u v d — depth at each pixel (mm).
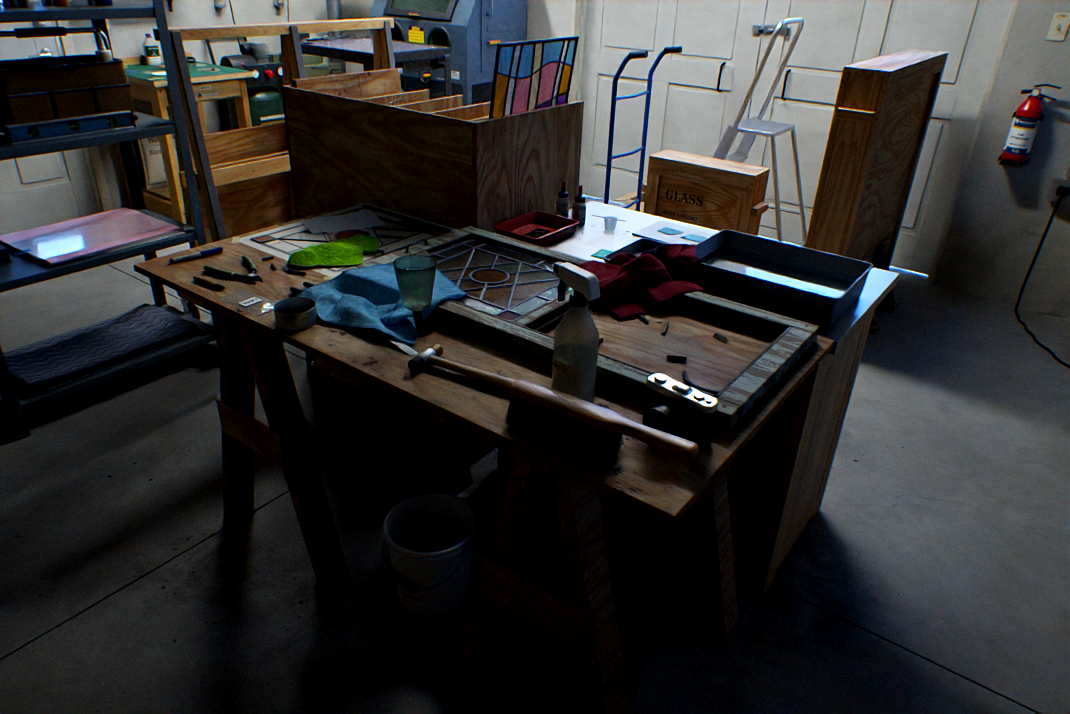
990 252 3883
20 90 2390
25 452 2502
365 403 2503
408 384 1372
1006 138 3663
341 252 1914
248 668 1783
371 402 2502
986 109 3670
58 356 2800
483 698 1732
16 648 1811
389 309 1621
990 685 1810
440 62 4345
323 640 1862
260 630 1883
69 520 2216
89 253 2581
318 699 1715
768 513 1915
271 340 1810
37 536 2153
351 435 2654
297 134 2491
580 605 1382
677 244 1874
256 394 2876
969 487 2505
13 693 1703
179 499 2317
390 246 2012
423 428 2708
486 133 2057
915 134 3640
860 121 2909
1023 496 2472
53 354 2813
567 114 2336
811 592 2060
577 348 1263
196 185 2791
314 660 1809
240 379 1944
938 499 2443
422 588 1877
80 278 3806
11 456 2481
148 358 2855
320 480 1959
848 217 3095
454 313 1572
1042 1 3394
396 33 4953
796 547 2218
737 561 2158
